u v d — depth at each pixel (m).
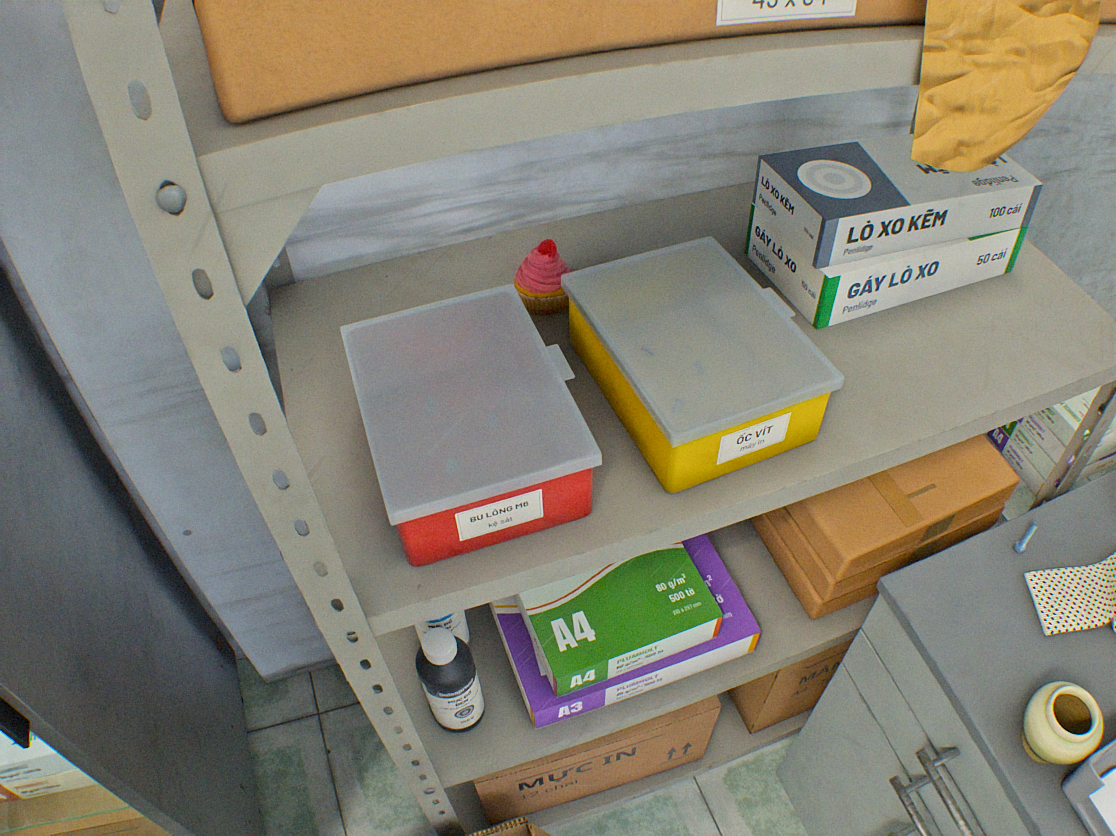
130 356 0.884
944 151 0.464
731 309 0.816
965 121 0.455
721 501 0.694
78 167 0.709
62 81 0.644
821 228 0.767
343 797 1.318
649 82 0.384
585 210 1.055
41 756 0.806
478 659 1.030
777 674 1.120
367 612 0.629
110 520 0.971
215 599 1.242
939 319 0.851
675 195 1.086
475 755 0.941
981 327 0.842
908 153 0.851
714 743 1.284
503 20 0.354
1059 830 0.611
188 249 0.359
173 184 0.336
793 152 0.847
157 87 0.301
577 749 1.071
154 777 0.834
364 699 0.711
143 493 1.036
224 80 0.329
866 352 0.817
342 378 0.812
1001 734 0.685
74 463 0.893
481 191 0.983
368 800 1.315
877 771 0.916
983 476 1.006
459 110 0.362
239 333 0.402
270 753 1.372
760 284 0.896
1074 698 0.665
